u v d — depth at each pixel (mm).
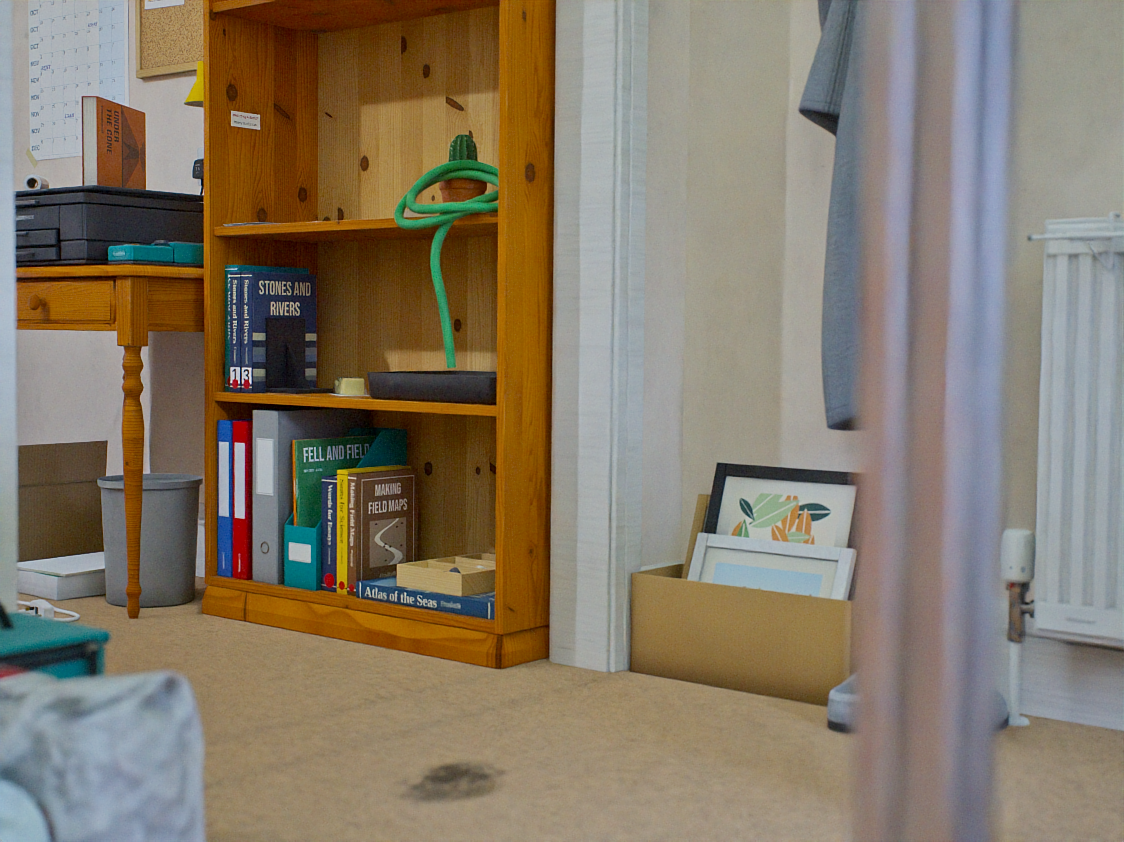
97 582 3391
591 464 2677
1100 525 2220
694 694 2520
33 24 4037
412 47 3167
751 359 2727
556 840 1790
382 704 2430
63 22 3955
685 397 2816
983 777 668
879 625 661
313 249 3354
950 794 645
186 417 3709
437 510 3170
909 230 656
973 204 637
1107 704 2337
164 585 3256
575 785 2007
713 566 2685
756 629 2520
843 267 2406
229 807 1902
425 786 1996
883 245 654
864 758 668
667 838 1801
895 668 663
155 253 3140
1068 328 2242
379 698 2470
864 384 662
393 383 2860
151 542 3237
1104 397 2210
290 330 3163
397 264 3216
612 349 2648
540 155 2713
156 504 3232
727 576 2662
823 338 2441
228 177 3170
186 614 3179
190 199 3378
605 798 1953
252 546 3133
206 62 3124
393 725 2302
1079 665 2361
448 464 3146
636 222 2658
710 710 2414
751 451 2734
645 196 2674
